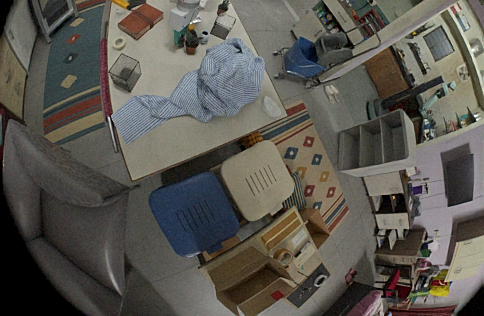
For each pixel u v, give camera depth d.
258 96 0.694
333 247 1.444
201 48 0.632
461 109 1.957
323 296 1.126
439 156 1.320
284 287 0.506
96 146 0.775
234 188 0.728
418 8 0.916
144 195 0.870
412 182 1.524
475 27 1.188
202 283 0.781
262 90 0.714
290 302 0.625
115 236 0.415
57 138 0.563
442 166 1.285
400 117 1.498
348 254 1.504
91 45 0.886
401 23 1.106
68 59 0.722
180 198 0.597
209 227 0.607
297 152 1.626
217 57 0.516
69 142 0.635
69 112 0.681
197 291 0.726
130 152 0.392
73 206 0.313
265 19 2.102
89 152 0.728
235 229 0.656
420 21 1.048
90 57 0.869
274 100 0.729
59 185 0.212
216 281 0.458
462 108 1.932
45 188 0.171
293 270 0.732
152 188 0.919
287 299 0.629
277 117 0.706
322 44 1.538
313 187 1.581
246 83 0.567
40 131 0.444
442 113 2.374
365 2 1.598
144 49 0.504
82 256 0.214
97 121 0.823
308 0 3.126
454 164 1.071
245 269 0.507
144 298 0.471
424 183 1.487
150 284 0.578
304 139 1.725
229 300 0.414
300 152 1.644
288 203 1.219
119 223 0.465
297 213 0.889
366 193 2.001
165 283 0.646
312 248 0.845
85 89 0.806
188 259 0.832
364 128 1.858
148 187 0.906
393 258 1.456
